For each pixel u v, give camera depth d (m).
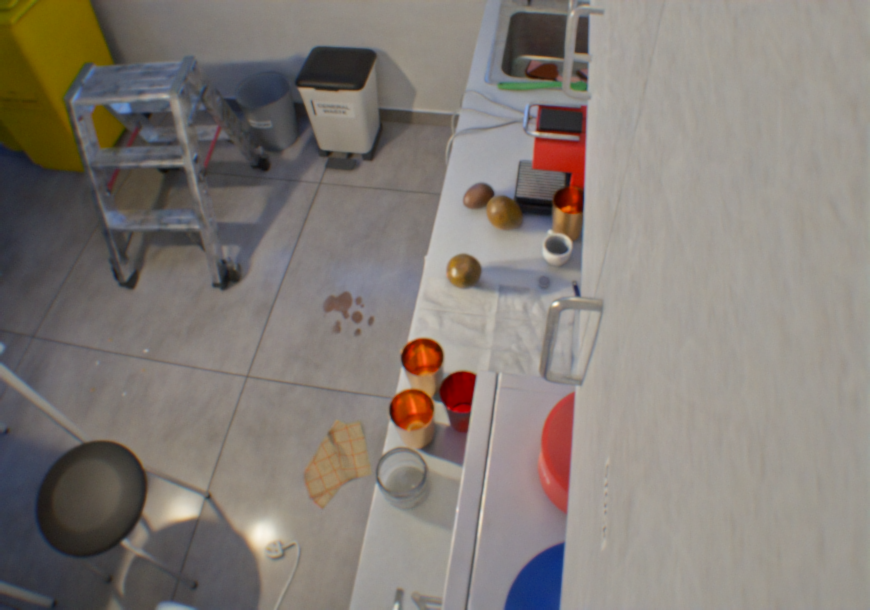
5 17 2.100
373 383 2.177
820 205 0.119
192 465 1.979
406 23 2.589
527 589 0.731
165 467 1.972
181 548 1.807
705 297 0.197
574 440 0.564
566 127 1.314
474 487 0.827
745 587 0.129
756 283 0.152
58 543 1.394
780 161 0.143
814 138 0.125
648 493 0.240
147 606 1.691
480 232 1.444
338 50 2.627
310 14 2.609
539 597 0.728
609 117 0.561
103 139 2.788
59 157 2.738
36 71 2.309
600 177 0.594
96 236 2.592
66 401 2.109
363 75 2.536
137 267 2.489
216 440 2.037
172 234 2.597
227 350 2.254
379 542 1.023
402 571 0.993
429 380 1.115
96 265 2.495
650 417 0.257
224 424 2.074
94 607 1.677
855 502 0.091
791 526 0.112
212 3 2.616
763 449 0.133
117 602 1.692
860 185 0.103
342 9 2.572
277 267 2.489
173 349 2.253
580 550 0.418
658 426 0.240
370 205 2.689
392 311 2.361
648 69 0.360
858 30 0.107
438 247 1.418
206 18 2.681
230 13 2.648
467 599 0.757
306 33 2.688
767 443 0.131
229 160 2.870
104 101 2.004
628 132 0.423
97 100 2.001
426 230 2.602
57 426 2.047
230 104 3.061
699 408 0.188
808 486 0.108
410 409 1.135
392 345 2.271
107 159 2.135
